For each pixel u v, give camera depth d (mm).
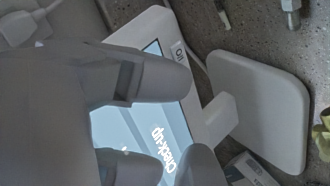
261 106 408
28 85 82
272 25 325
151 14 268
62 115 77
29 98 77
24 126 69
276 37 331
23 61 93
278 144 436
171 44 280
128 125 283
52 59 109
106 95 136
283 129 404
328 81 315
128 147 295
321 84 325
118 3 397
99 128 262
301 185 489
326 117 316
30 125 70
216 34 407
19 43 323
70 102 83
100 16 413
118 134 280
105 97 136
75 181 66
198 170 124
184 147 355
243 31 365
